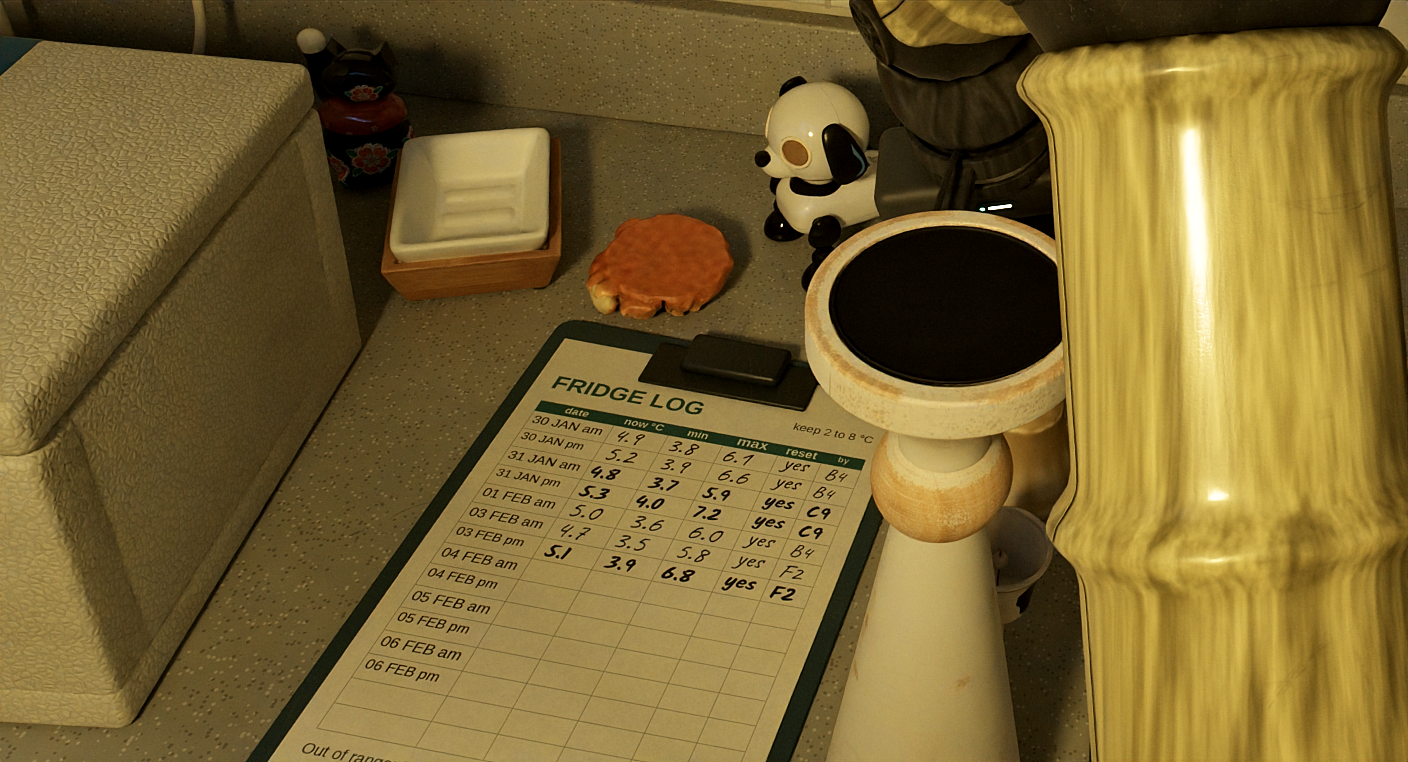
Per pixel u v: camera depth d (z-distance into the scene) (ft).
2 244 2.074
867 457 2.813
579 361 2.901
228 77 2.469
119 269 2.073
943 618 1.890
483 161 3.208
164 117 2.358
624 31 3.461
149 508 2.161
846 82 3.543
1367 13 1.103
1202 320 1.017
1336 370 1.034
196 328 2.251
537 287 3.057
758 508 2.674
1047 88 1.064
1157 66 1.012
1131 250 1.035
